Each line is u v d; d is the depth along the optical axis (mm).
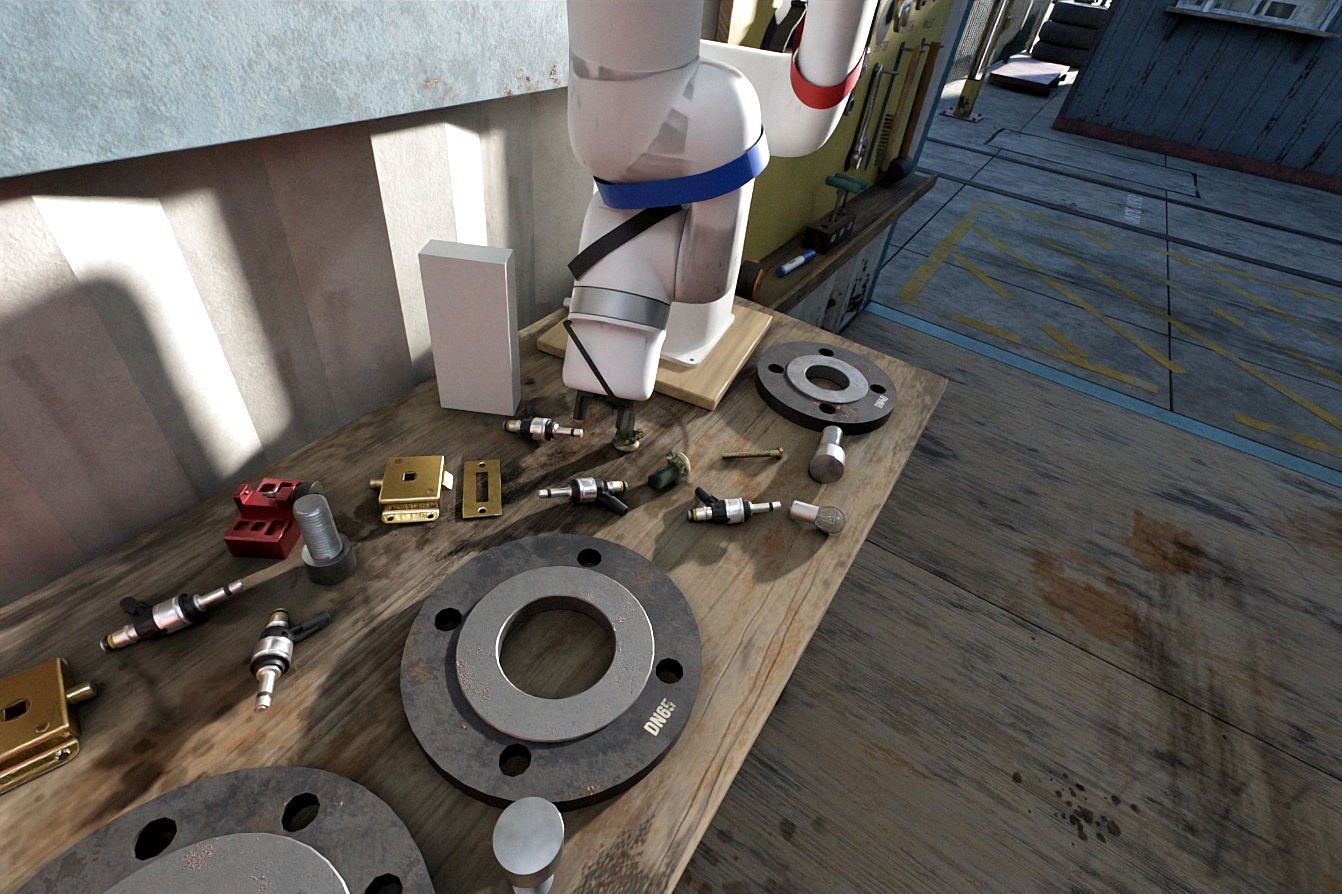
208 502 467
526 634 414
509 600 412
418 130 502
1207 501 1773
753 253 1168
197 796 309
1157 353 2456
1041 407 2052
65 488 401
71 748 332
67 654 370
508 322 520
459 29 470
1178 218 3966
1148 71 5251
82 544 424
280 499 431
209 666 373
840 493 555
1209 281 3149
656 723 363
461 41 475
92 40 308
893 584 1409
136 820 299
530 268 741
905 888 955
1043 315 2606
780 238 1256
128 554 426
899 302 2535
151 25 324
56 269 351
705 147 378
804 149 537
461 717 352
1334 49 4659
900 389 696
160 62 333
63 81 306
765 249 1211
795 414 619
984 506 1646
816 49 438
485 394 568
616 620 410
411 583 434
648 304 462
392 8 422
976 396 2057
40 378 366
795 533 512
